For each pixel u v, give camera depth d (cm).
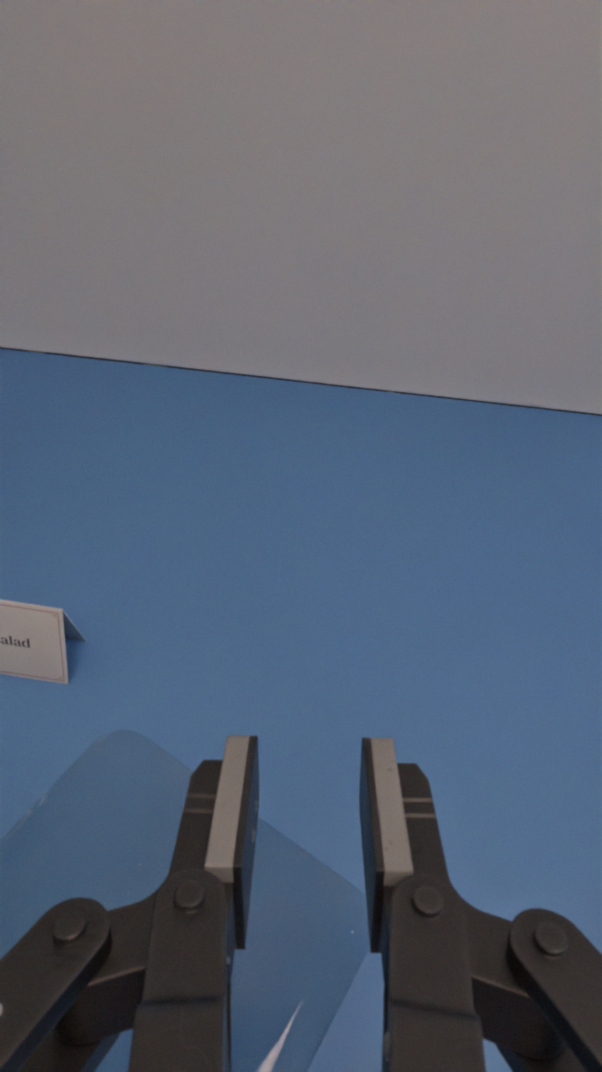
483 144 47.9
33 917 32.0
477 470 56.3
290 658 42.7
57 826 34.8
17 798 35.7
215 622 44.1
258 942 31.9
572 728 40.7
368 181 50.3
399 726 40.0
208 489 52.6
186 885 11.5
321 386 63.0
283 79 46.2
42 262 57.3
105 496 51.3
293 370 62.6
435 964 10.4
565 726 40.7
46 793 35.9
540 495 54.7
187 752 38.0
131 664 41.6
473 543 50.6
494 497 54.2
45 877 33.2
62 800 35.8
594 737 40.4
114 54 46.1
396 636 44.4
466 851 35.4
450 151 48.4
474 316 57.2
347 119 47.5
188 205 52.8
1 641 39.2
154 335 61.4
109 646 42.4
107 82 47.3
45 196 53.3
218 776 14.6
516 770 38.6
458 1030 9.1
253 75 46.2
